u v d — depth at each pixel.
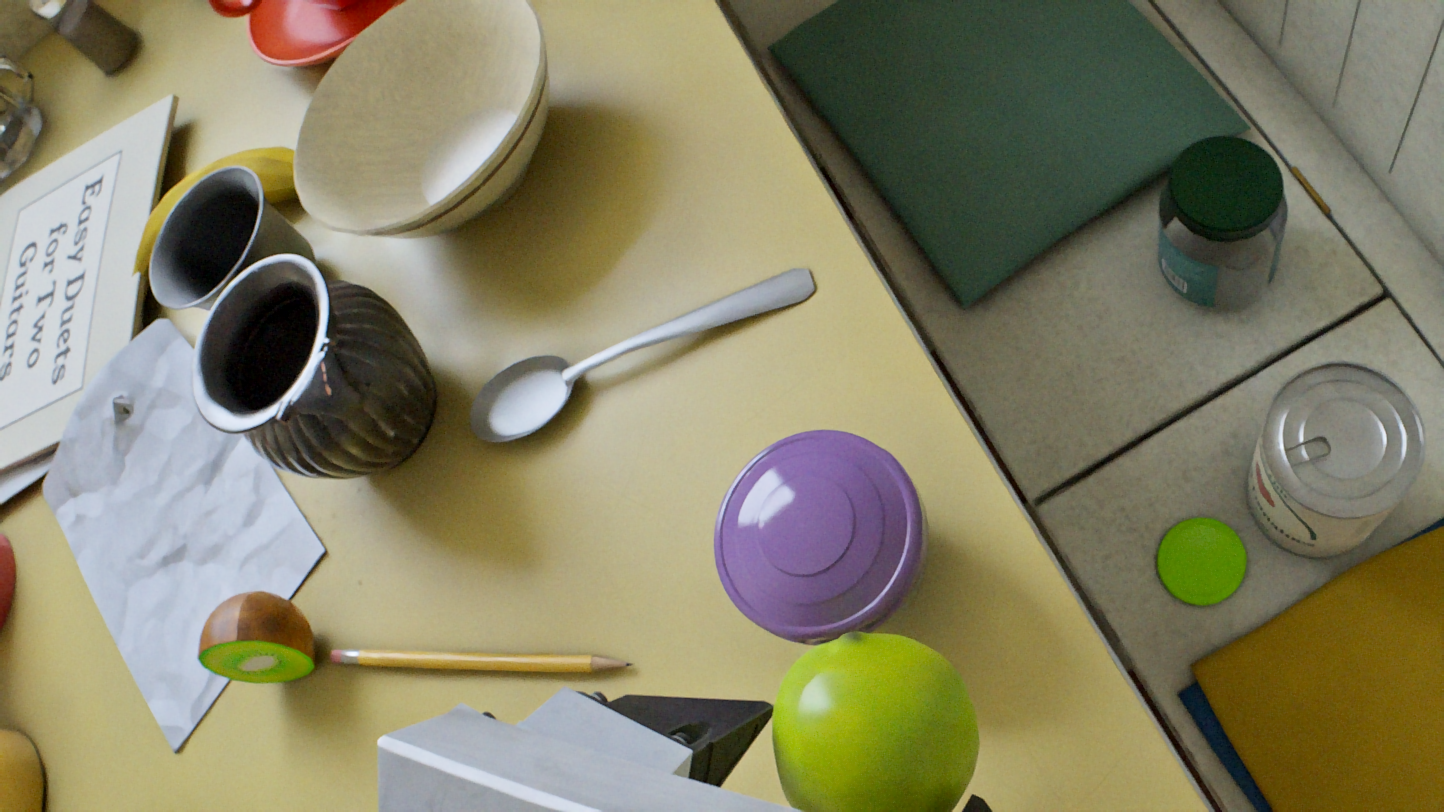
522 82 0.473
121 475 0.448
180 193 0.457
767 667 0.420
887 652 0.318
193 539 0.442
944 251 0.783
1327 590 0.730
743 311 0.453
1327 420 0.646
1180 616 0.736
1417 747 0.705
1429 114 0.687
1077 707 0.413
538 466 0.445
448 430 0.451
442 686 0.422
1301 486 0.637
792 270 0.461
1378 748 0.705
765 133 0.482
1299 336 0.784
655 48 0.500
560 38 0.506
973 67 0.803
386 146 0.467
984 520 0.432
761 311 0.455
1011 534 0.430
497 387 0.450
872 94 0.807
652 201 0.476
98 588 0.437
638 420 0.448
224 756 0.415
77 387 0.450
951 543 0.430
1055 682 0.416
